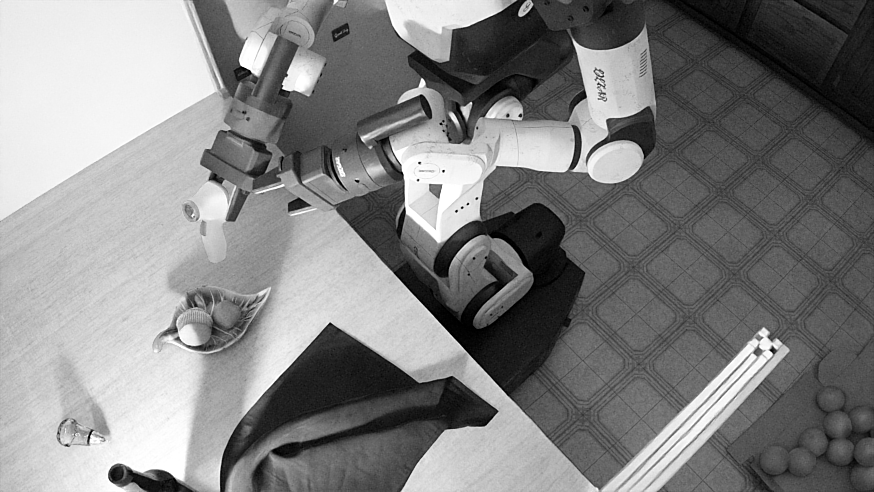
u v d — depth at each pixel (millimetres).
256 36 940
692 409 435
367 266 1221
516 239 1691
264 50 943
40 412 1077
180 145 1394
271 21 971
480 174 875
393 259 2088
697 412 438
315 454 1022
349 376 1106
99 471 1022
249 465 983
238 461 997
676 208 2168
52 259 1246
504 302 1650
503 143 877
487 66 904
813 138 2328
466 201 1249
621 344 1914
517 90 1092
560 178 2244
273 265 1227
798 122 2371
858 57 2092
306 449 1026
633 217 2153
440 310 1798
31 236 1277
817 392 1807
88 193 1332
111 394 1094
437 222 1238
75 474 1019
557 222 1734
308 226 1272
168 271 1225
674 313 1963
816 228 2115
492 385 1093
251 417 1070
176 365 1122
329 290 1196
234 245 1253
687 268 2045
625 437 1767
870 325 1918
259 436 1053
